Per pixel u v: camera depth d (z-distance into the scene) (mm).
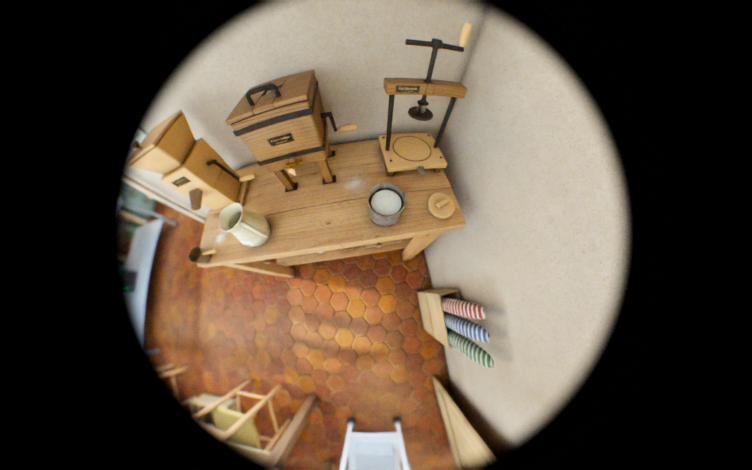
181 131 290
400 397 953
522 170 359
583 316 205
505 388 425
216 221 580
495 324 540
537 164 305
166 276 1251
